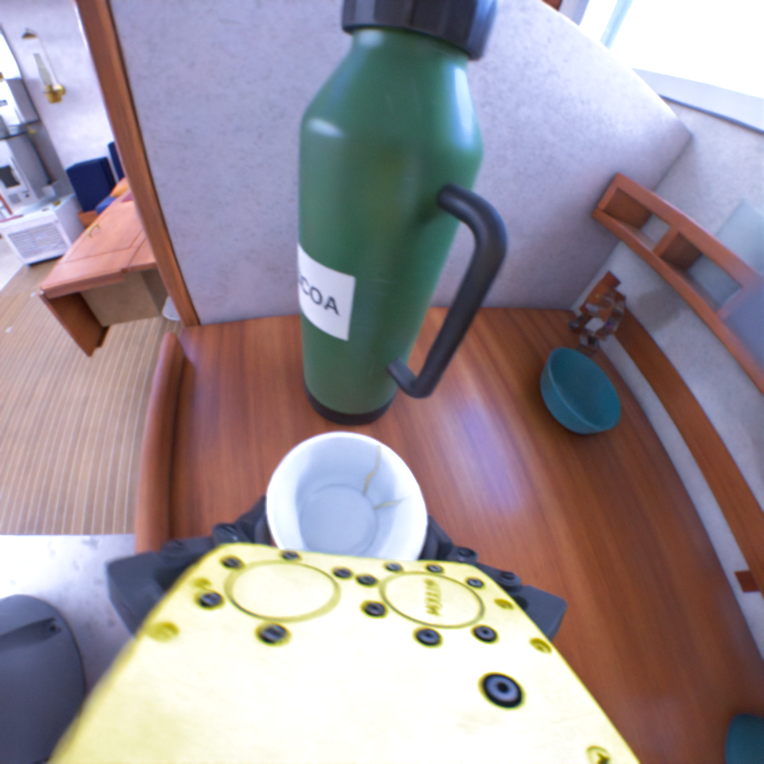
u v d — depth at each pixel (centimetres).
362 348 17.7
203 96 13.3
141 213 18.4
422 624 5.2
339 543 20.0
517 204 27.7
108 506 87.7
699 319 25.7
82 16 6.5
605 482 27.1
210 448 22.8
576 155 22.6
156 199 18.2
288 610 5.1
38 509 76.3
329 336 17.5
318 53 13.0
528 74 15.6
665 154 22.0
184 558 8.1
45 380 109.2
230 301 29.9
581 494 25.9
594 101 17.4
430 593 6.7
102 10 6.8
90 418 105.8
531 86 16.5
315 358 20.3
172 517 18.8
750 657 14.5
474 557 10.8
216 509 20.1
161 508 17.6
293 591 5.9
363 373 19.9
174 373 24.2
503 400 31.4
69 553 25.7
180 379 26.0
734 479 21.6
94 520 82.8
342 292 14.4
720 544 22.7
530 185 25.7
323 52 13.0
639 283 33.7
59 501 81.5
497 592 7.0
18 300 135.8
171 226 20.6
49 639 17.4
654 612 18.5
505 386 32.7
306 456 16.4
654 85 20.5
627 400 36.1
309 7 10.3
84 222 167.4
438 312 38.3
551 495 25.4
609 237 34.0
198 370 27.0
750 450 20.2
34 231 138.3
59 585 22.9
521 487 25.5
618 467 28.6
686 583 20.3
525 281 39.2
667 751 10.5
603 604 19.2
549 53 14.0
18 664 12.9
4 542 22.7
